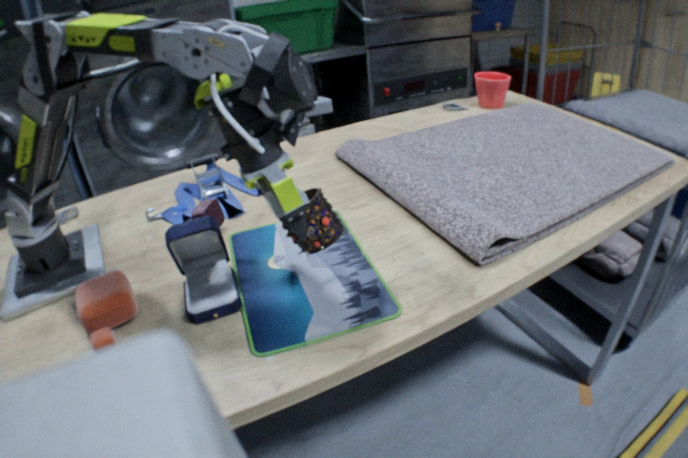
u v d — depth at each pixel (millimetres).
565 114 1126
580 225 694
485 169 854
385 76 2465
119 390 102
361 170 887
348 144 964
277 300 590
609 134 991
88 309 516
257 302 589
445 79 2668
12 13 1305
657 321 1525
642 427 1142
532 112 1141
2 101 1436
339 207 802
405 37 2404
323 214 537
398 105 2602
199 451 89
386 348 510
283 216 464
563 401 1294
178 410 99
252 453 1233
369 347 511
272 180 441
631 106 1431
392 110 2598
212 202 724
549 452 1141
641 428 1139
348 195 838
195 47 402
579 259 1675
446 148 954
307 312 567
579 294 1543
